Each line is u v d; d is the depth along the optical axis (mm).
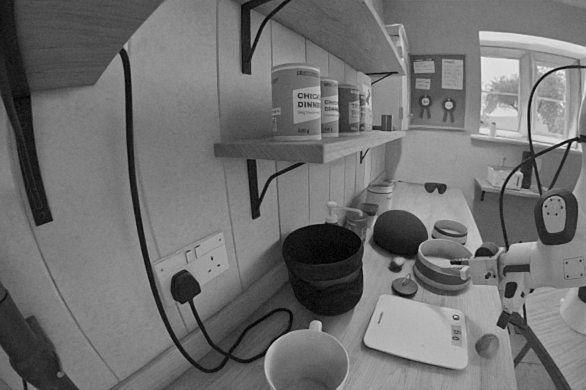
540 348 311
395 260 632
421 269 574
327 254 607
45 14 50
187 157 327
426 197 1271
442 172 1479
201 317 379
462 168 1389
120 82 218
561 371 216
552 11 670
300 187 635
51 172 166
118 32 99
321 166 732
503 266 323
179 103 298
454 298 482
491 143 1230
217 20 319
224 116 376
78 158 192
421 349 347
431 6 1162
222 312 412
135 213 209
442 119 1374
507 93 1309
